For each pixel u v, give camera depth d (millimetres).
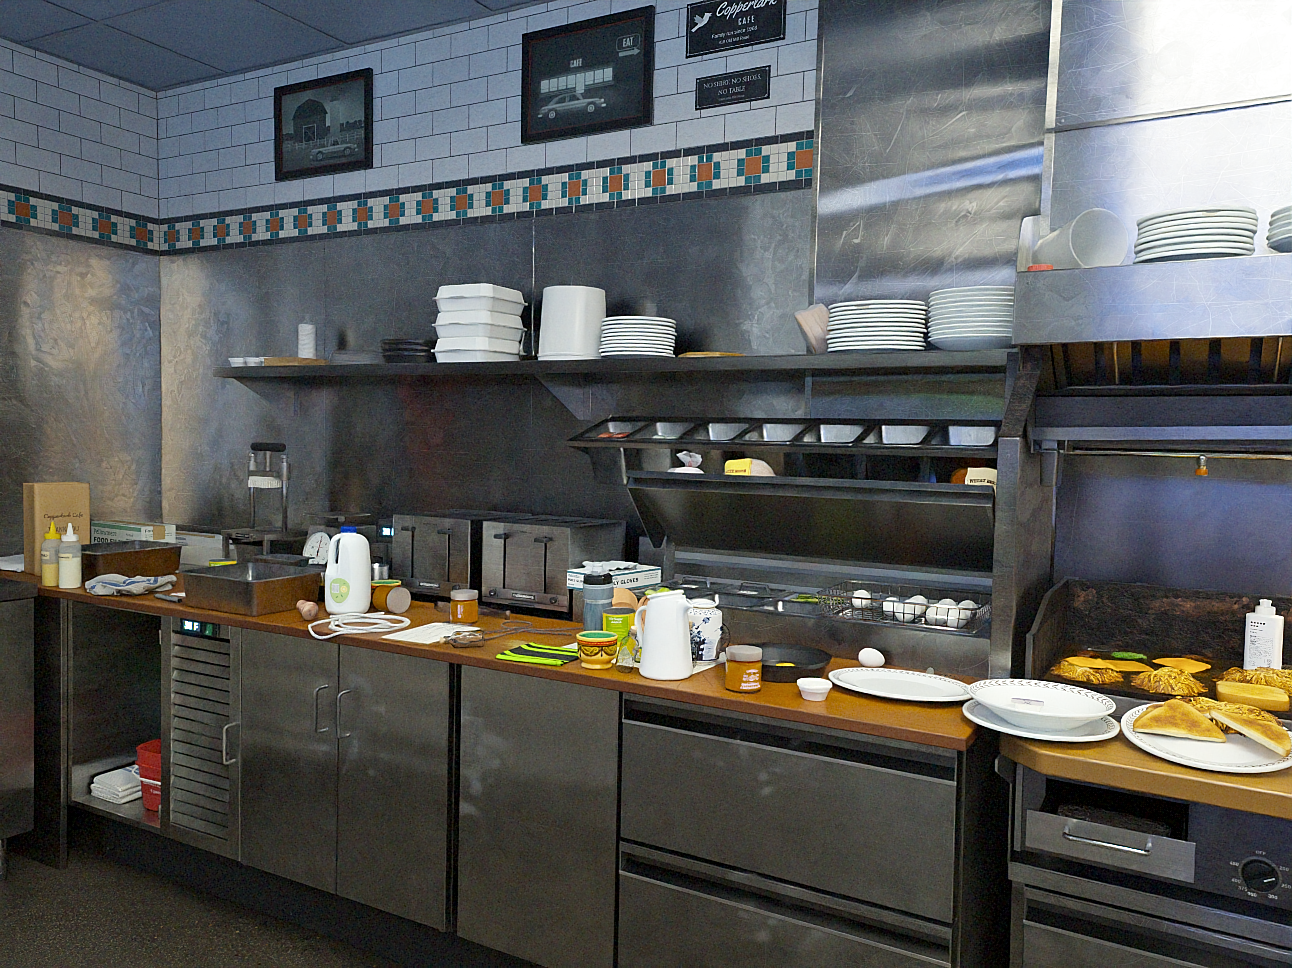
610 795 2095
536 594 2742
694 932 2006
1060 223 1989
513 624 2602
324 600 2875
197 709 2940
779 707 1864
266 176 3755
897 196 2584
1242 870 1681
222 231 3889
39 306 3685
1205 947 1749
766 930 1928
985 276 2483
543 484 3177
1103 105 1944
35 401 3686
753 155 2781
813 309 2613
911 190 2566
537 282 3160
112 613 3185
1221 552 2256
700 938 2000
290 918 2791
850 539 2519
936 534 2368
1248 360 1799
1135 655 2170
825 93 2670
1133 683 1931
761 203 2772
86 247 3825
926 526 2352
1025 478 2043
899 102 2574
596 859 2119
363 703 2443
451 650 2280
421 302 3403
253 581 2606
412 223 3409
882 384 2621
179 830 2822
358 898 2475
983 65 2470
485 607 2731
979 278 2490
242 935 2727
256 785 2649
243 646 2655
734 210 2813
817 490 2365
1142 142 1916
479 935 2285
